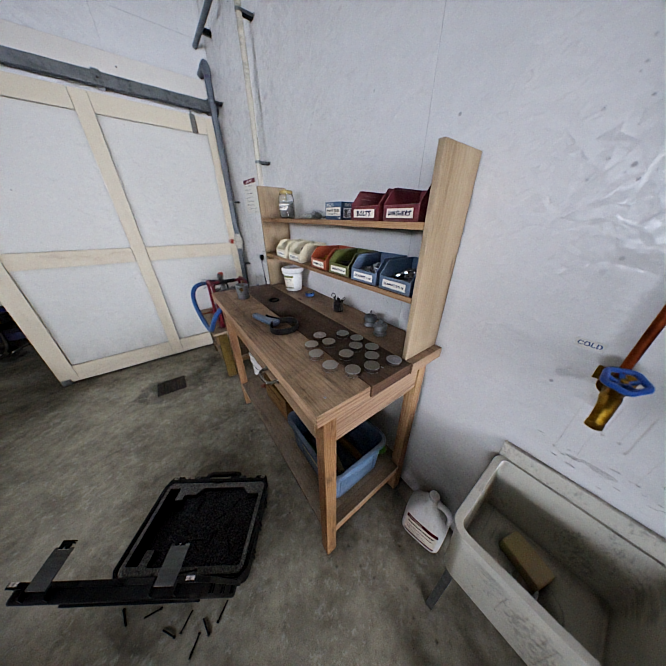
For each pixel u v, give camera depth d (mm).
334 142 939
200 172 1907
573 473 599
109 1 1395
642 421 475
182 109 1751
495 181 557
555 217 493
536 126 478
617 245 437
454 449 891
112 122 1534
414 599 844
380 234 884
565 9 409
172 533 958
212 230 2112
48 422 1538
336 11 767
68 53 1365
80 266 1688
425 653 739
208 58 1704
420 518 931
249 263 2288
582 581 623
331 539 906
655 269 411
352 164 897
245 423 1550
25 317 1603
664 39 347
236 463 1299
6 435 1444
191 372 2046
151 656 728
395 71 671
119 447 1379
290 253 1158
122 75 1513
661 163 378
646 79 367
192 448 1379
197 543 930
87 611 809
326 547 931
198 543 930
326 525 830
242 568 842
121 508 1093
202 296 2266
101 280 1784
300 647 747
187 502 1062
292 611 815
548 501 644
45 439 1422
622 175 411
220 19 1400
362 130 817
